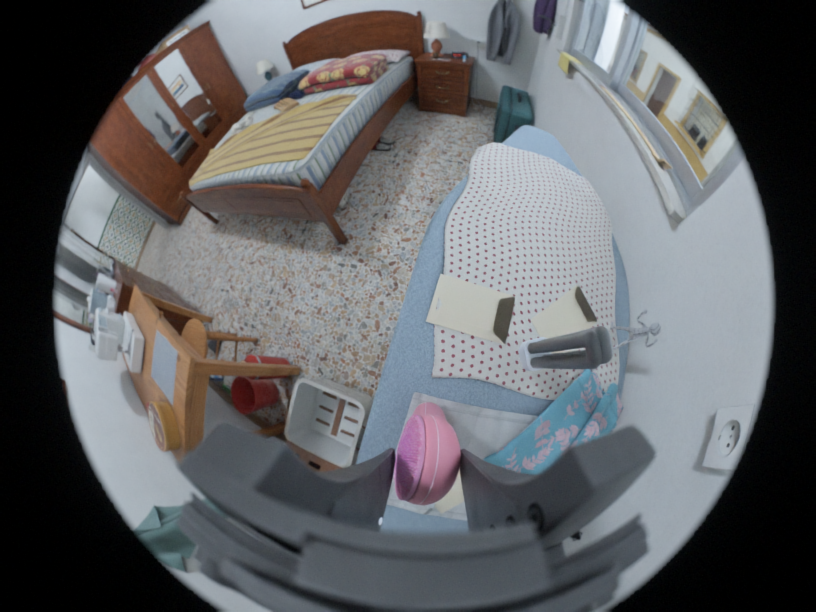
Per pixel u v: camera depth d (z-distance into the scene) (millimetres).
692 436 73
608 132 343
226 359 1179
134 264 1598
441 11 732
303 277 1285
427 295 289
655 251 235
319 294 1248
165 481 202
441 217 318
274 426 966
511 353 261
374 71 985
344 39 1078
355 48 1203
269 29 707
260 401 917
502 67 1193
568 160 347
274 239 1387
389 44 1155
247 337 1115
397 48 1200
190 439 397
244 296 1289
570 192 322
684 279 160
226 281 1339
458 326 273
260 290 1289
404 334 278
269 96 1042
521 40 821
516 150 353
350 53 1267
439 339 271
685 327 149
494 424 240
